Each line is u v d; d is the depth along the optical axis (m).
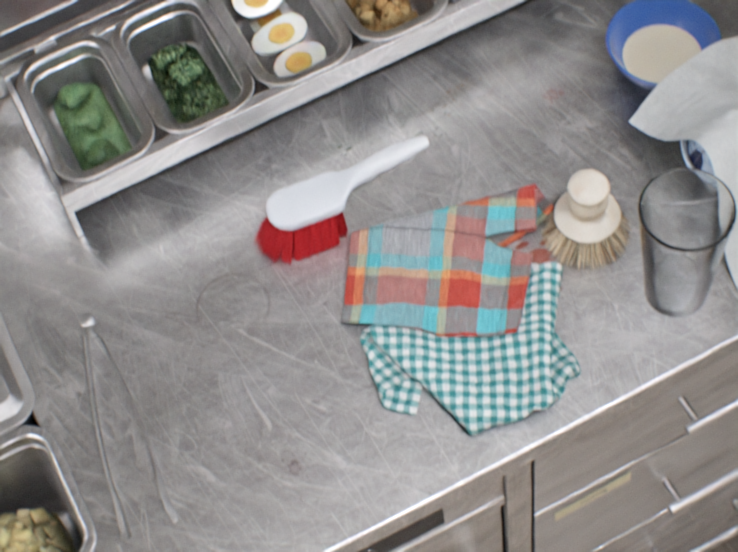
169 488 1.470
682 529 2.044
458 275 1.538
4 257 1.617
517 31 1.700
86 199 1.555
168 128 1.562
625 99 1.642
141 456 1.489
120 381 1.532
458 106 1.657
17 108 1.601
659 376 1.479
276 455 1.477
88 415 1.516
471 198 1.598
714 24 1.624
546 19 1.704
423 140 1.537
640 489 1.829
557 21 1.702
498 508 1.678
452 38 1.703
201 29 1.661
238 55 1.599
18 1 1.713
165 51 1.647
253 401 1.508
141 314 1.567
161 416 1.509
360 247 1.566
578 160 1.609
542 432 1.463
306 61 1.615
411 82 1.678
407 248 1.561
